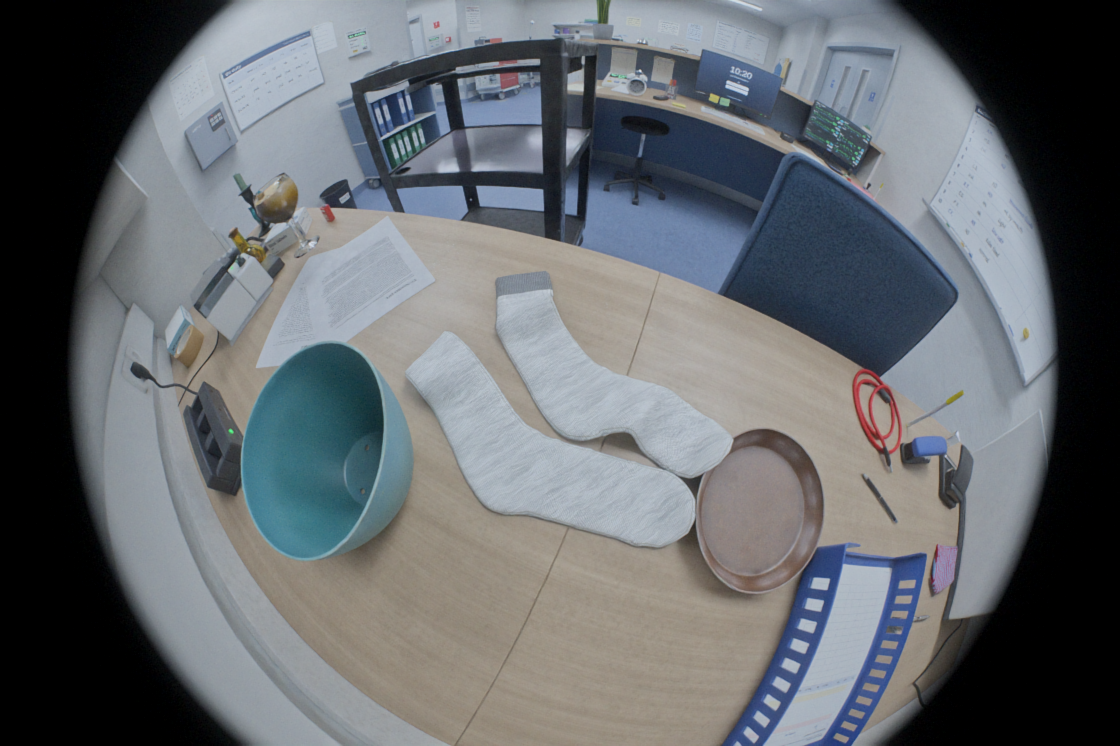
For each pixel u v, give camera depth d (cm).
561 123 56.0
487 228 46.0
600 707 15.2
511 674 17.3
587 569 22.9
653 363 33.4
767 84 94.1
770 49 227.6
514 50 40.0
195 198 60.0
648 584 22.0
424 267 41.3
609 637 19.5
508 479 26.3
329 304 38.3
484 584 22.0
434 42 268.1
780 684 13.0
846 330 35.6
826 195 24.1
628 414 27.5
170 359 33.2
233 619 9.0
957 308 41.4
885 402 30.2
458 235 45.2
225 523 19.6
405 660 16.8
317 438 24.1
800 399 31.0
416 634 18.6
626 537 23.7
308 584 19.0
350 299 38.6
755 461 26.9
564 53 40.8
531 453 27.6
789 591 19.7
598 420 28.9
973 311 31.3
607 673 17.4
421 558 22.7
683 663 17.4
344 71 111.1
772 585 18.9
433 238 45.1
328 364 22.4
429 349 31.5
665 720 13.6
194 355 32.9
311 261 44.8
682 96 139.4
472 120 307.3
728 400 31.1
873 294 28.5
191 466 20.8
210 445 20.8
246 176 93.5
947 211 37.0
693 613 20.2
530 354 32.9
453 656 17.8
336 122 139.9
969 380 33.4
